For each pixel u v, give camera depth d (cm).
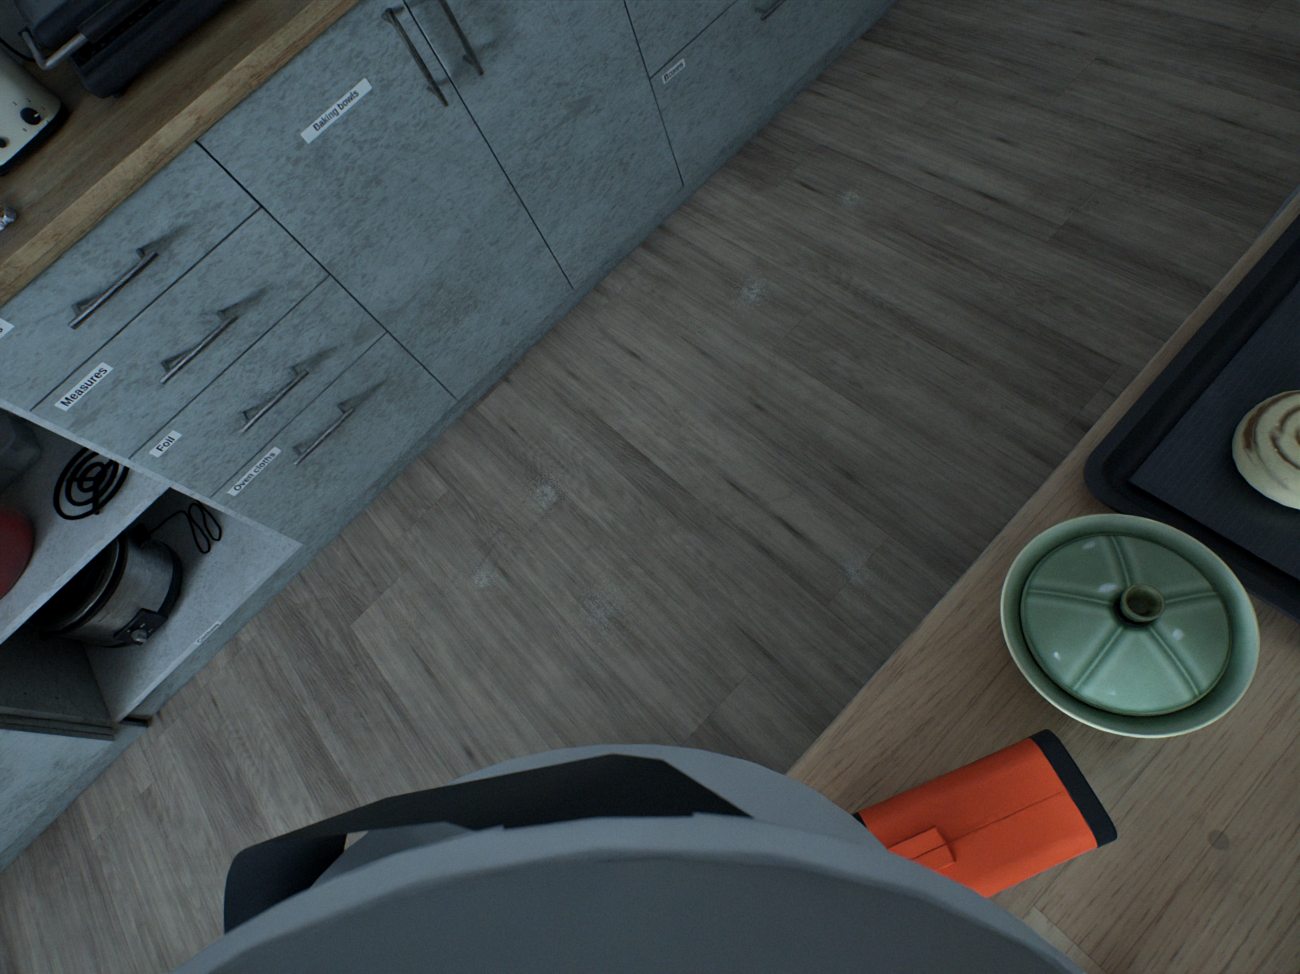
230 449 136.5
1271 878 33.7
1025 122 170.8
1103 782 37.2
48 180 102.0
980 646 41.6
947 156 173.0
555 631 149.1
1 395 105.7
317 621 167.2
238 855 7.0
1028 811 24.6
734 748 129.5
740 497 150.2
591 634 146.6
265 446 141.5
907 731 40.8
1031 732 39.1
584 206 161.0
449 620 157.3
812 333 162.3
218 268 116.2
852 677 129.0
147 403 120.9
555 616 150.5
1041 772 24.9
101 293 106.9
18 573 133.2
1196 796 35.8
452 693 149.7
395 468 176.3
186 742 163.3
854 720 41.9
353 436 154.7
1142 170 156.2
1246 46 162.3
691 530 150.1
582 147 151.2
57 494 138.9
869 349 156.4
